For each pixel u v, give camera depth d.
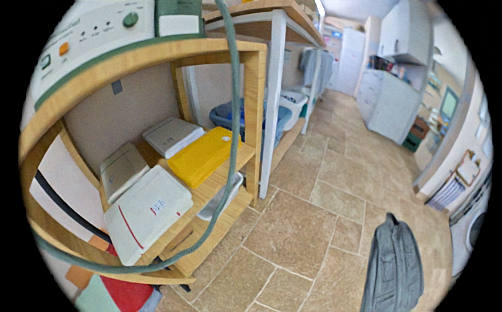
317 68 0.875
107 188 0.231
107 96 0.262
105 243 0.289
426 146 1.452
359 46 2.052
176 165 0.316
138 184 0.263
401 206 0.634
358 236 0.554
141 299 0.166
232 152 0.269
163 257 0.379
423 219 0.468
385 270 0.327
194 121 0.715
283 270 0.472
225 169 0.372
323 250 0.530
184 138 0.409
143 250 0.165
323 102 2.187
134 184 0.261
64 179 0.136
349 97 2.880
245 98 0.354
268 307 0.330
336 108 2.026
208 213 0.549
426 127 0.897
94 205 0.280
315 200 0.765
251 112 0.371
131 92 0.348
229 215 0.554
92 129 0.244
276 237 0.603
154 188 0.260
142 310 0.135
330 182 0.868
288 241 0.585
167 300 0.283
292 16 0.254
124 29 0.075
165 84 0.470
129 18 0.065
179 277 0.299
